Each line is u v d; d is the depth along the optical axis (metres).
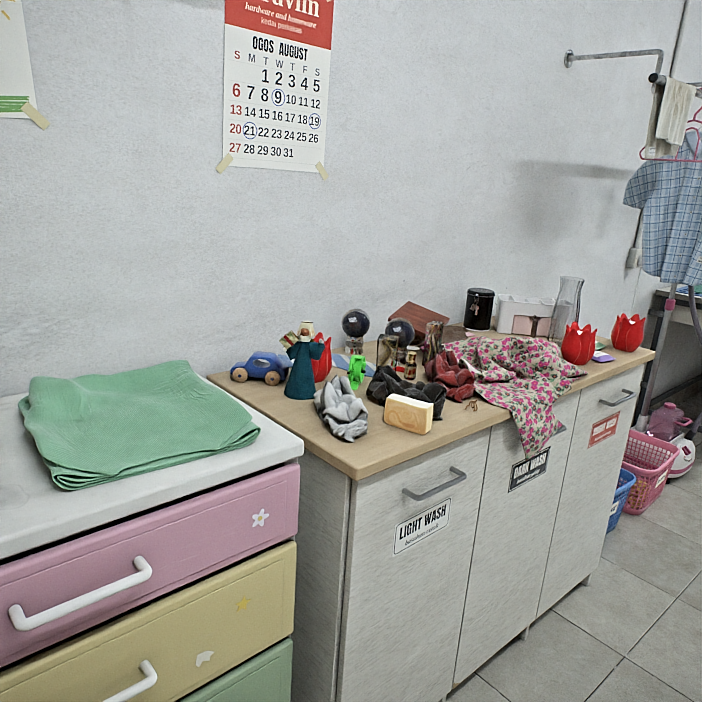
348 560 1.055
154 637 0.849
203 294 1.275
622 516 2.441
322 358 1.283
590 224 2.340
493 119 1.765
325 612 1.121
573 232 2.267
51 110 0.989
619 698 1.587
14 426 0.939
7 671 0.724
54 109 0.992
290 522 0.977
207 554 0.873
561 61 1.914
